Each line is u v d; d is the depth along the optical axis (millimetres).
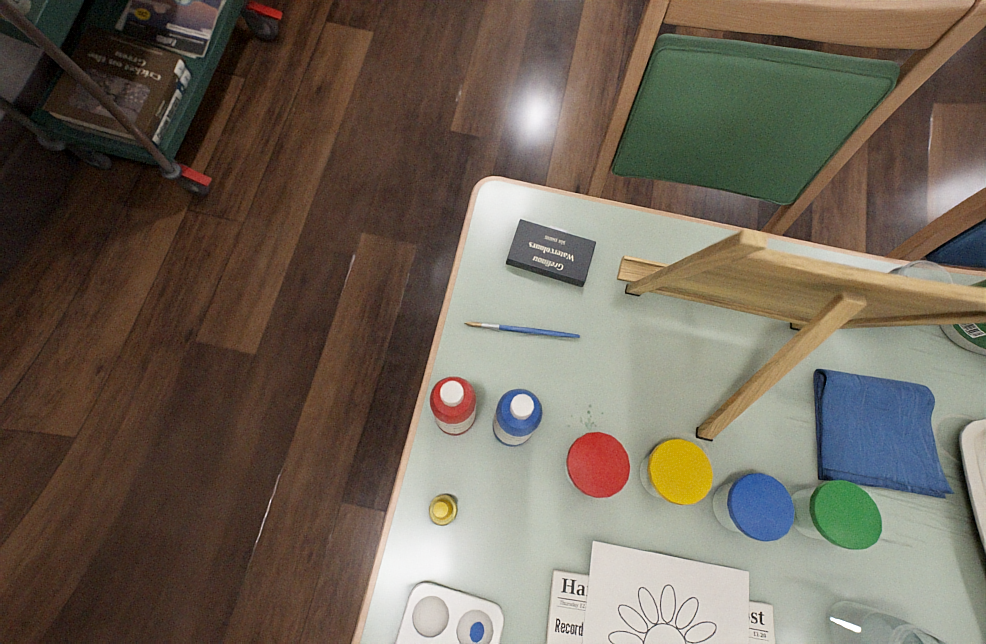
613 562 699
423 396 762
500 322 804
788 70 858
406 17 1931
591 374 786
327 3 1928
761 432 774
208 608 1320
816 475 759
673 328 816
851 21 802
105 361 1491
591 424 763
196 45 1621
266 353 1522
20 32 1164
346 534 1387
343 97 1809
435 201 1707
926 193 1813
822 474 758
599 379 784
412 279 1619
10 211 1531
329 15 1913
